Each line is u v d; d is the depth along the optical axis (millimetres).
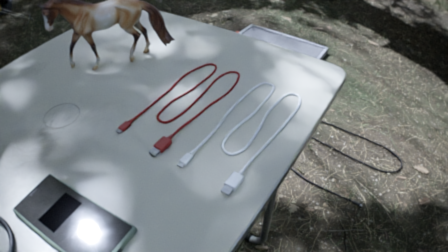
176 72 608
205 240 362
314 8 2634
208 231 371
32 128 491
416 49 2209
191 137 484
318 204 1232
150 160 449
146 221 378
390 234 1110
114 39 705
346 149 1449
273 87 572
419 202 1223
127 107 532
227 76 601
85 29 550
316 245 1103
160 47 677
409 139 1499
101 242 343
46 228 351
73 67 622
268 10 2567
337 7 2694
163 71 610
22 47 2128
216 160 452
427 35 2419
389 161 1394
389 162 1390
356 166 1374
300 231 1146
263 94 563
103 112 522
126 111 524
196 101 542
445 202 1209
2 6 2802
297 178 1326
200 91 566
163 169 438
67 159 446
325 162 1391
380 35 2334
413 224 1147
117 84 579
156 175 430
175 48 674
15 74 608
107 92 561
